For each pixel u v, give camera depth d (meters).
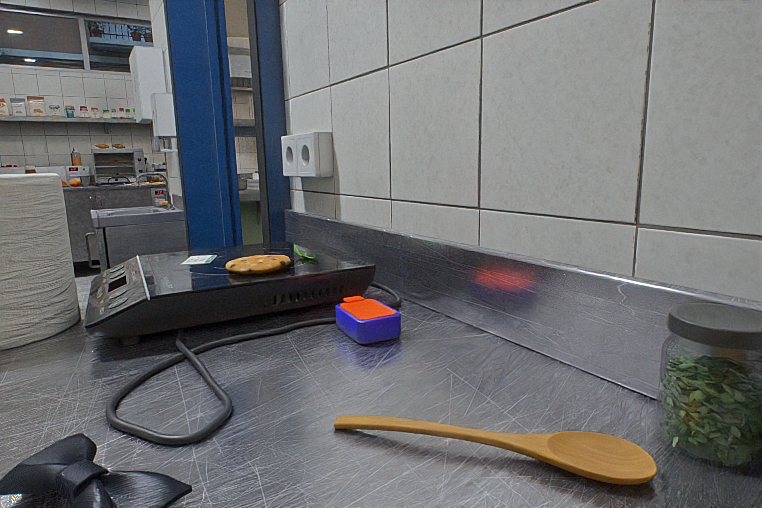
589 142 0.455
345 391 0.439
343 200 0.899
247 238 2.821
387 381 0.457
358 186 0.844
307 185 1.035
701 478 0.310
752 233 0.352
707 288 0.382
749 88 0.344
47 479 0.296
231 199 2.090
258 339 0.574
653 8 0.393
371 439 0.363
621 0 0.414
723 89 0.357
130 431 0.375
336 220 0.892
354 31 0.795
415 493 0.303
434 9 0.620
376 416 0.373
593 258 0.466
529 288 0.513
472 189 0.599
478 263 0.576
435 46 0.627
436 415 0.394
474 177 0.593
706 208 0.376
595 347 0.452
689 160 0.383
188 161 1.976
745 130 0.349
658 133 0.401
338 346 0.546
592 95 0.447
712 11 0.358
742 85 0.347
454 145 0.618
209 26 1.933
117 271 0.730
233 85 5.816
